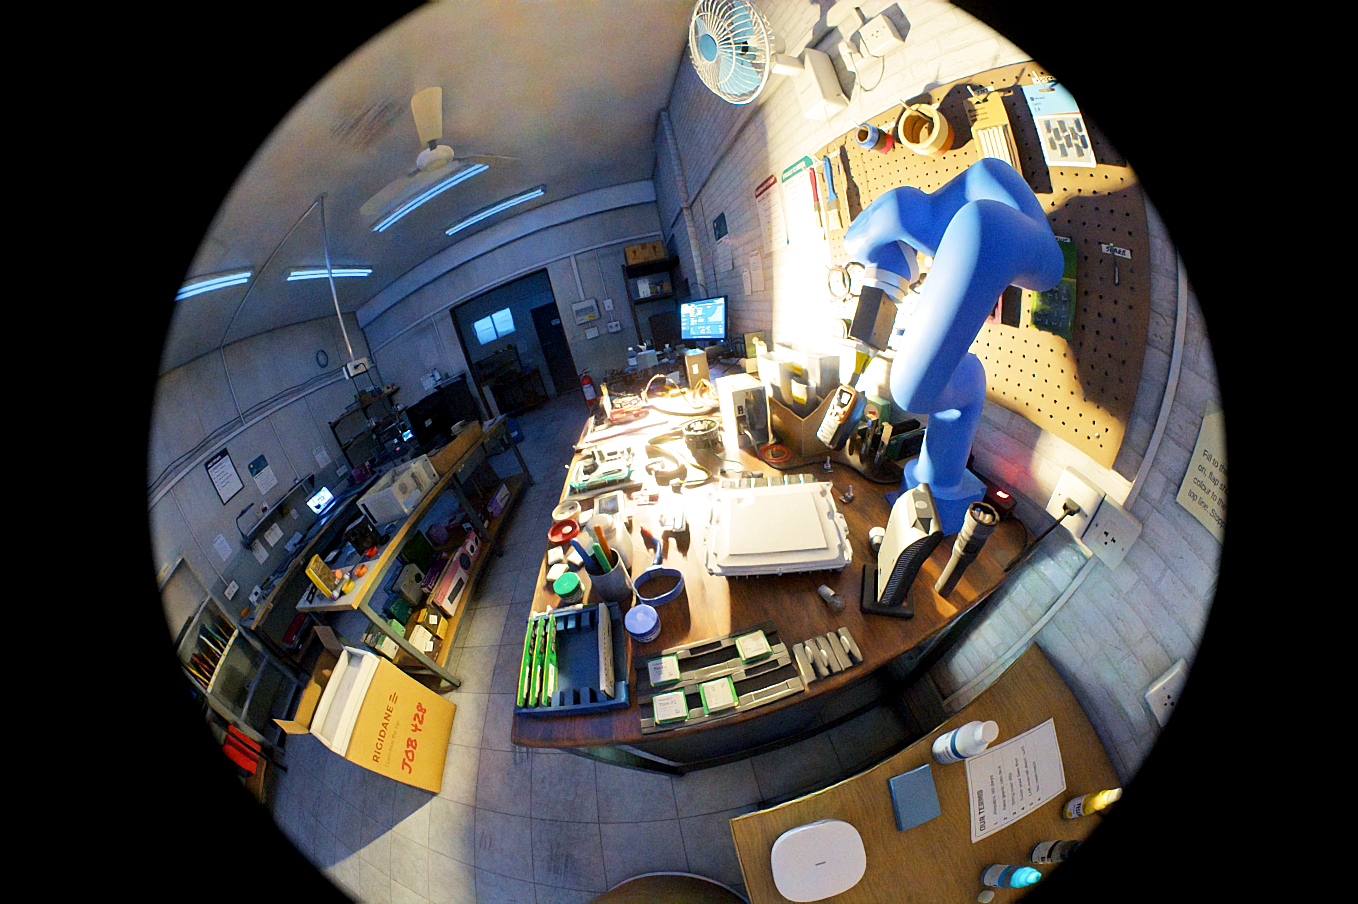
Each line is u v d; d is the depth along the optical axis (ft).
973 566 1.029
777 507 1.543
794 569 1.228
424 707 2.613
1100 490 0.544
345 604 2.124
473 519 5.808
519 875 1.119
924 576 1.096
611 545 1.452
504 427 8.065
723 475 2.141
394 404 10.403
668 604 1.319
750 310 4.594
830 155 1.432
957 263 0.503
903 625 0.949
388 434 9.962
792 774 2.253
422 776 1.817
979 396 0.898
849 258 1.934
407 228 4.759
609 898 0.785
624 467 2.435
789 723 2.095
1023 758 0.437
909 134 0.688
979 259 0.433
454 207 5.233
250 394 2.581
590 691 0.939
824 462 2.033
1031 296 0.683
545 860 1.403
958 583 0.996
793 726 2.274
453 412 6.812
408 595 4.419
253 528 2.512
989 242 0.378
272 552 3.276
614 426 3.325
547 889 1.031
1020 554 0.931
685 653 1.063
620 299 10.739
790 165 2.004
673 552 1.600
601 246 9.409
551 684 0.965
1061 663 0.662
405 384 10.143
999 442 1.224
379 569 2.817
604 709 0.897
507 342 17.746
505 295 16.054
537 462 10.915
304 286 3.113
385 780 1.662
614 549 1.454
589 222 8.833
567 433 12.983
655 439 2.807
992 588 0.905
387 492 3.512
